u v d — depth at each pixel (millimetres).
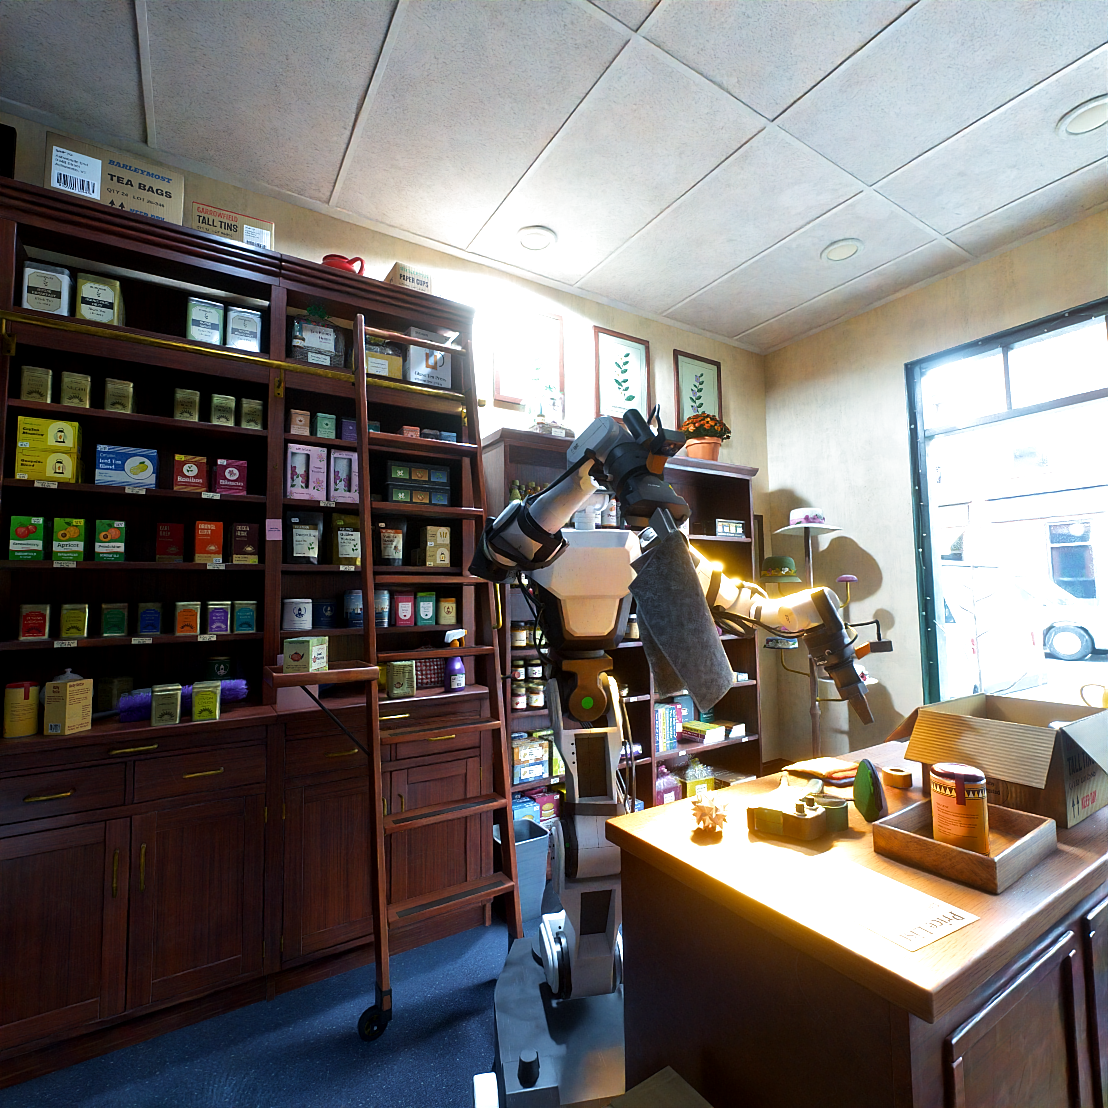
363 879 1883
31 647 1616
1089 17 1635
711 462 3103
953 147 2114
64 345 1684
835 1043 678
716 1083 826
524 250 2692
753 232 2603
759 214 2479
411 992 1762
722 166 2188
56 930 1475
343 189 2293
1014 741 1017
